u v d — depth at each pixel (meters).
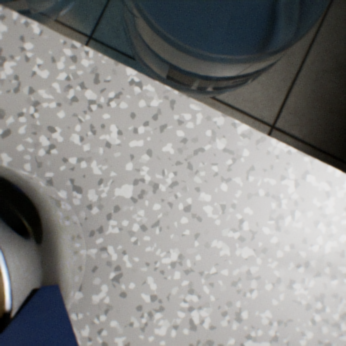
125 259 0.266
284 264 0.269
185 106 0.270
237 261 0.268
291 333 0.268
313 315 0.269
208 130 0.270
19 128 0.266
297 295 0.269
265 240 0.269
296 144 1.197
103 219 0.266
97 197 0.266
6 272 0.127
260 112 1.196
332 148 1.200
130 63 1.187
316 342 0.268
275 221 0.270
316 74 1.205
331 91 1.205
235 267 0.268
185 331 0.266
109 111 0.268
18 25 0.268
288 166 0.271
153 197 0.267
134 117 0.269
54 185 0.265
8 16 0.268
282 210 0.270
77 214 0.265
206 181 0.269
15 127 0.266
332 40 1.210
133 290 0.265
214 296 0.267
